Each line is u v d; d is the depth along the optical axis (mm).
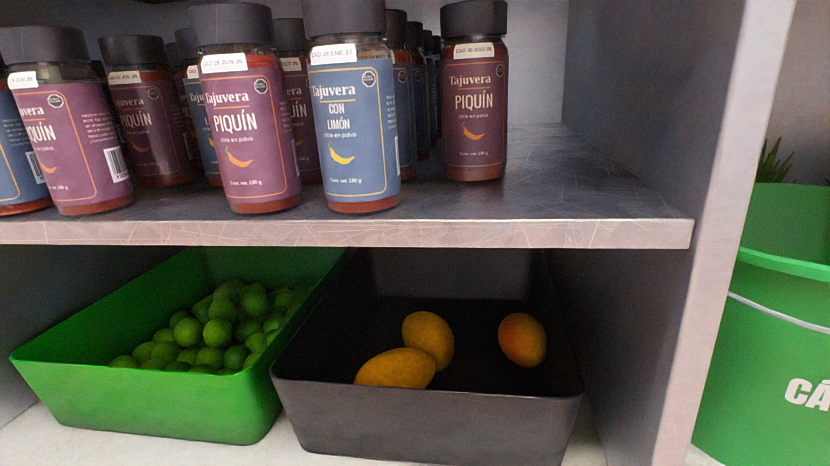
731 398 428
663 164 328
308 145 410
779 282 354
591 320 553
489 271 817
